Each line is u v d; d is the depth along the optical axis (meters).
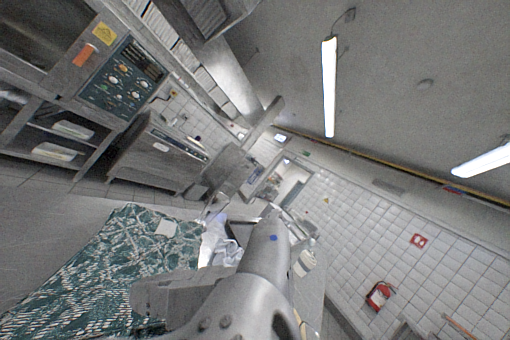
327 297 2.081
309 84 2.145
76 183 1.070
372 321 1.758
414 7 0.937
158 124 1.285
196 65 2.822
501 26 0.796
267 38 1.954
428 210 1.922
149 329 0.175
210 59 1.866
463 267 1.582
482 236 1.604
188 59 2.714
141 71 0.961
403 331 1.554
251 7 0.886
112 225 0.219
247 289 0.057
